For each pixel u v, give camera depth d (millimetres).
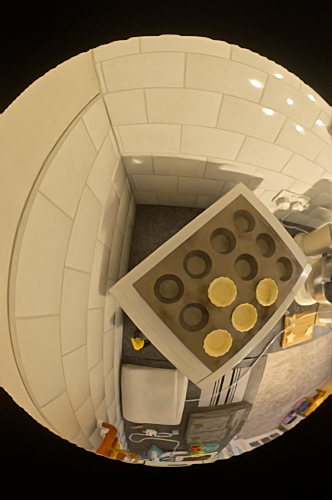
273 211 578
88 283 310
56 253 203
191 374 309
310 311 556
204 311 335
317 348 1248
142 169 470
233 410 435
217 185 516
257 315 320
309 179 362
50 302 186
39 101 78
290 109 170
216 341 320
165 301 338
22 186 123
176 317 323
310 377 1120
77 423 140
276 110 193
